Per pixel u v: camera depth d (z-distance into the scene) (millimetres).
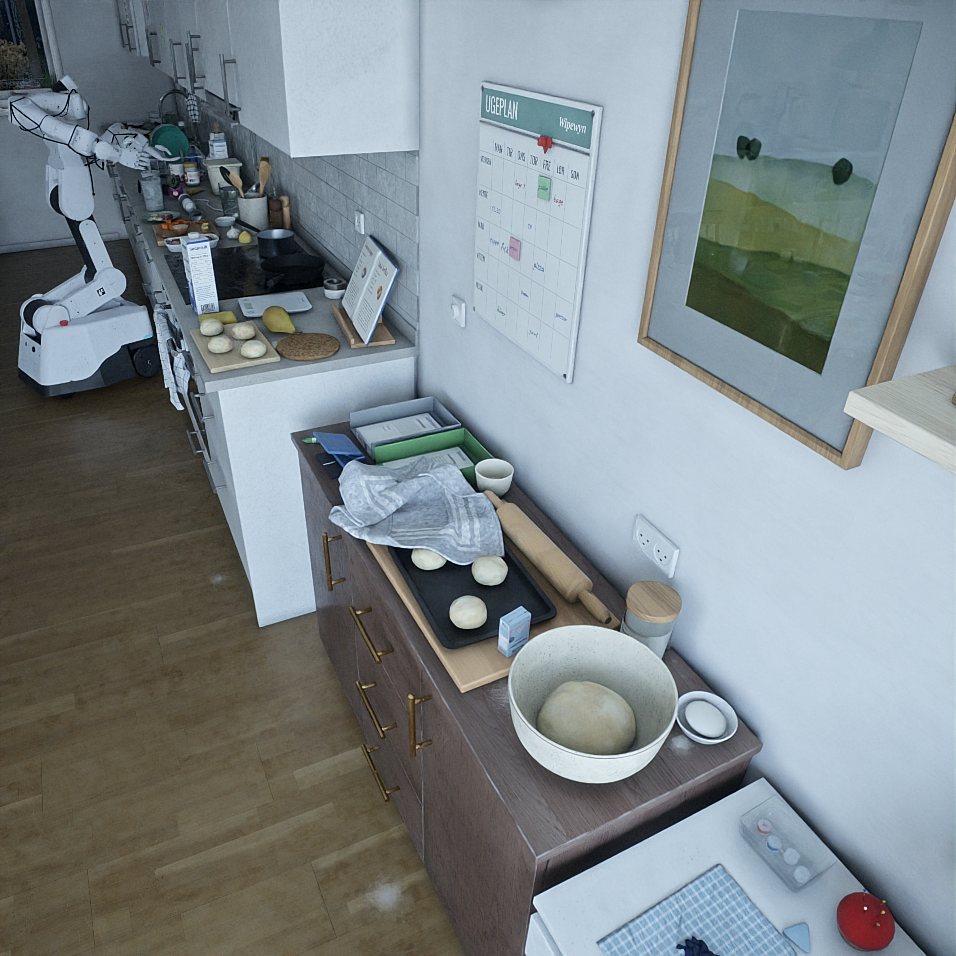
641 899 987
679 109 990
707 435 1131
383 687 1632
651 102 1072
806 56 810
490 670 1228
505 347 1664
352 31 1630
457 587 1392
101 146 2952
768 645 1109
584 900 985
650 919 961
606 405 1358
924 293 769
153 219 3215
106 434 3404
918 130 715
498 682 1230
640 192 1142
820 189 837
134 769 1943
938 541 818
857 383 851
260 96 1855
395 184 2013
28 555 2661
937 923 920
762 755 1174
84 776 1916
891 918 925
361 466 1646
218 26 2146
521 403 1655
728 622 1182
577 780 1027
